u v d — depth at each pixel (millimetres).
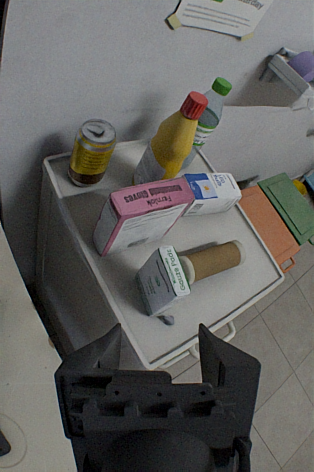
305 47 643
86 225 490
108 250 456
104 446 122
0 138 441
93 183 511
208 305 504
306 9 492
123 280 468
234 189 581
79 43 366
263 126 997
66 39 347
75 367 142
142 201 396
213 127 539
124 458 103
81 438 140
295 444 1200
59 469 301
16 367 355
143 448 107
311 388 1411
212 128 541
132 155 606
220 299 519
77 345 789
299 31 566
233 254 517
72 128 530
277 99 857
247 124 917
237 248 526
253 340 1433
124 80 490
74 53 379
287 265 1789
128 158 598
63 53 368
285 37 571
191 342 450
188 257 483
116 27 372
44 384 360
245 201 1150
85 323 622
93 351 165
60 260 625
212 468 105
